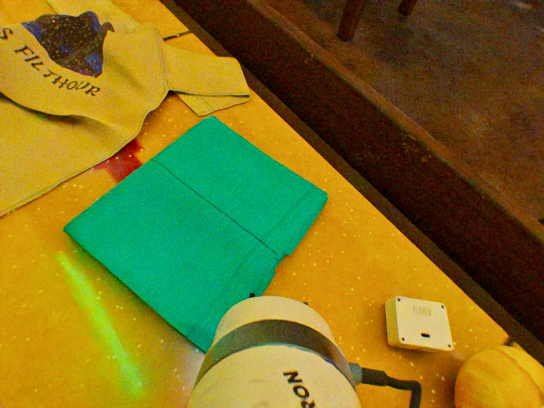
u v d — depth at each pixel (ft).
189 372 0.833
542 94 6.606
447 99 5.947
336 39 6.385
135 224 0.987
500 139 5.586
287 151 1.291
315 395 0.350
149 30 1.374
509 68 6.939
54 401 0.756
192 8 1.992
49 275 0.899
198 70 1.423
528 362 0.793
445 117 5.651
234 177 1.144
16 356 0.789
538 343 1.281
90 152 1.119
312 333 0.475
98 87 1.223
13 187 1.005
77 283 0.900
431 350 0.917
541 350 1.268
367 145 1.460
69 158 1.090
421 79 6.149
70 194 1.036
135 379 0.805
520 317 1.299
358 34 6.626
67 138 1.132
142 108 1.200
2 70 1.116
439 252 1.430
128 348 0.838
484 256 1.283
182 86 1.344
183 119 1.287
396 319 0.911
